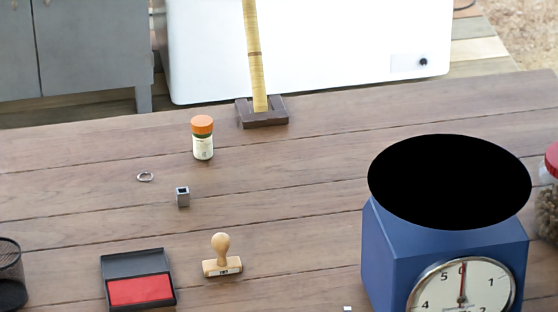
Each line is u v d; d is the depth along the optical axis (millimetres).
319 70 4551
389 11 4475
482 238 2177
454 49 4876
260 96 2818
